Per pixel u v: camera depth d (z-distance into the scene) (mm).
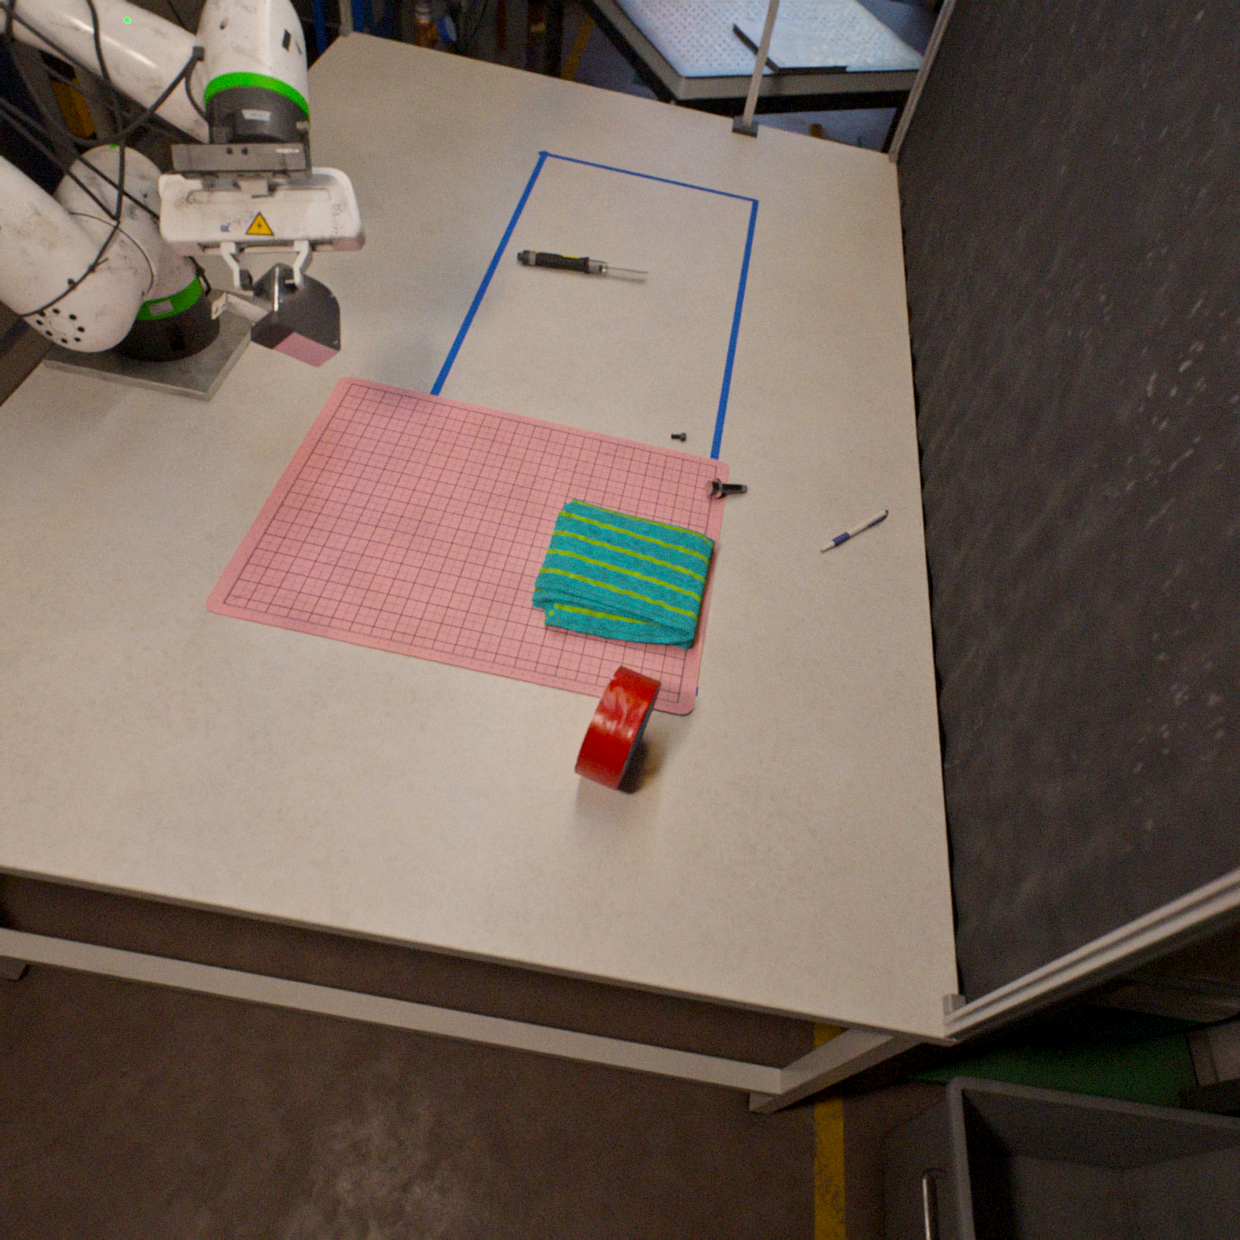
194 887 857
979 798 966
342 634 1048
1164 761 672
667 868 943
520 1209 1349
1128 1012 1302
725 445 1359
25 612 1003
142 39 964
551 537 1175
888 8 4759
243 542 1105
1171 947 609
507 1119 1417
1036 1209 1430
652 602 1114
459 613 1092
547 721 1026
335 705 995
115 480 1135
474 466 1245
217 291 1362
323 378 1307
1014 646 960
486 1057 1465
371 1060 1436
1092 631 807
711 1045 1530
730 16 2281
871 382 1514
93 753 919
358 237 936
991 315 1232
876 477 1370
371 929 860
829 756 1058
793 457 1367
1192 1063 1493
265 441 1215
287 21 930
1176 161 825
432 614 1085
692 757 1028
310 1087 1401
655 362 1453
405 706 1008
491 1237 1323
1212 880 598
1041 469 974
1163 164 846
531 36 3842
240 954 1499
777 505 1299
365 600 1082
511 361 1398
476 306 1467
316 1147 1355
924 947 936
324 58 1894
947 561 1217
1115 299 894
